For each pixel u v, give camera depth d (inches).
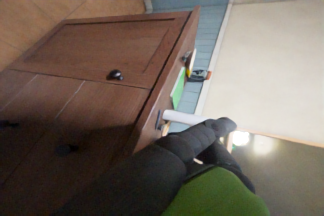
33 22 20.11
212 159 2.11
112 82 11.52
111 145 8.51
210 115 23.96
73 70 13.70
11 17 17.82
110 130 9.10
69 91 12.13
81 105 10.90
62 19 23.73
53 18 22.39
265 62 27.24
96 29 18.01
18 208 7.73
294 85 23.50
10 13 17.62
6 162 9.58
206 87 26.41
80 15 26.58
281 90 23.54
